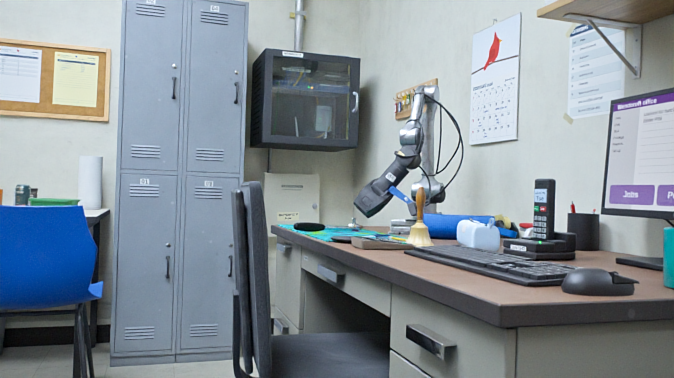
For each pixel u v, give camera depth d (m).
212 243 2.819
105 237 3.096
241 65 2.858
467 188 2.250
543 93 1.826
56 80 3.007
